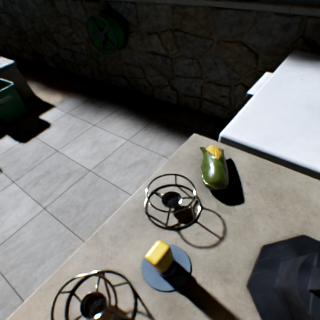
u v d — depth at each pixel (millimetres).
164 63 1843
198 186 488
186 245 399
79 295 352
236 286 345
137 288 354
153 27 1624
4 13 2728
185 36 1527
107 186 1553
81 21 2033
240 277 354
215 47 1474
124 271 375
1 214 1449
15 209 1470
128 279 365
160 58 1829
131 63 2098
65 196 1518
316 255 297
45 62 3116
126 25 1760
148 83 2166
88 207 1444
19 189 1590
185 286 351
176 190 485
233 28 1302
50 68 3111
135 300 339
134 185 1542
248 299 331
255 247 386
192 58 1655
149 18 1588
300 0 1033
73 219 1389
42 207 1467
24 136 2031
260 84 891
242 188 475
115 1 1632
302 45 1153
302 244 373
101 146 1847
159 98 2246
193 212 406
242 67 1470
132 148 1802
